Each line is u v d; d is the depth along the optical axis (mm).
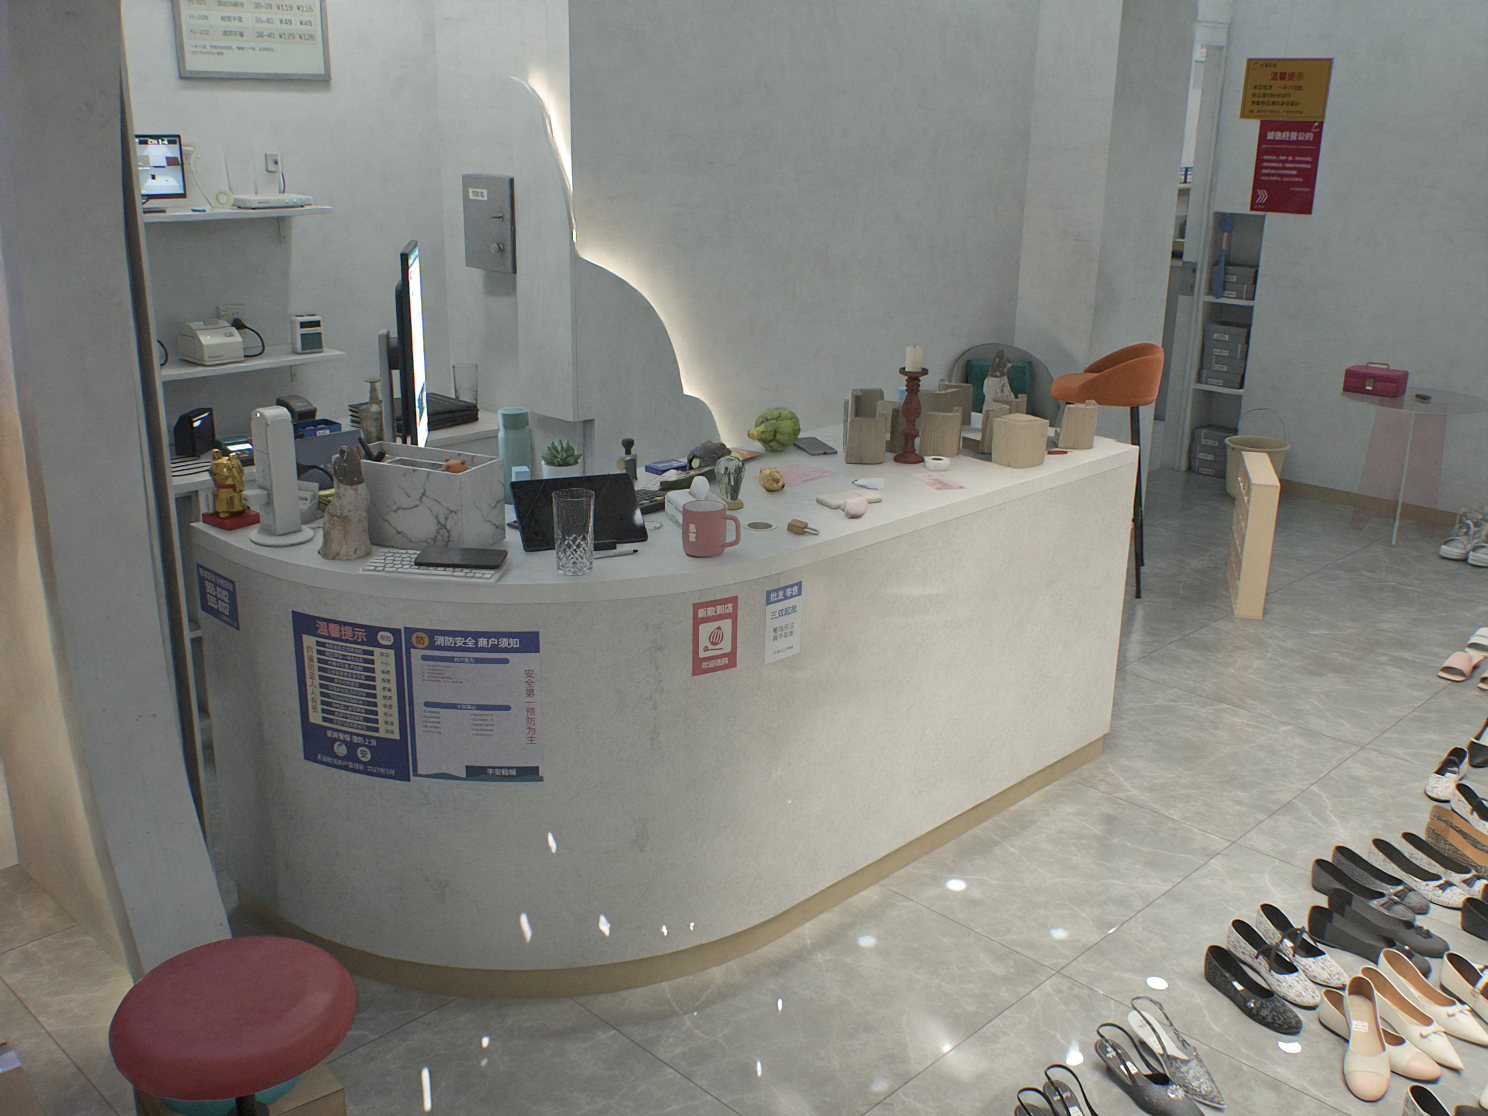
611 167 4163
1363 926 3158
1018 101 5504
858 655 3051
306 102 4142
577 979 2888
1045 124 5548
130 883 2673
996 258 5637
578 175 4085
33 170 2308
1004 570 3392
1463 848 3464
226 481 2867
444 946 2840
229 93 3976
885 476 3383
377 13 4237
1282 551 5900
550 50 4019
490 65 4223
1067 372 5710
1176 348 7028
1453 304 6103
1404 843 3451
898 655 3158
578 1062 2700
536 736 2691
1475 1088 2672
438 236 4560
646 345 4343
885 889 3312
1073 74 5419
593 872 2800
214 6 3886
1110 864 3439
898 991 2933
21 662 3022
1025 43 5451
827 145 4796
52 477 2500
